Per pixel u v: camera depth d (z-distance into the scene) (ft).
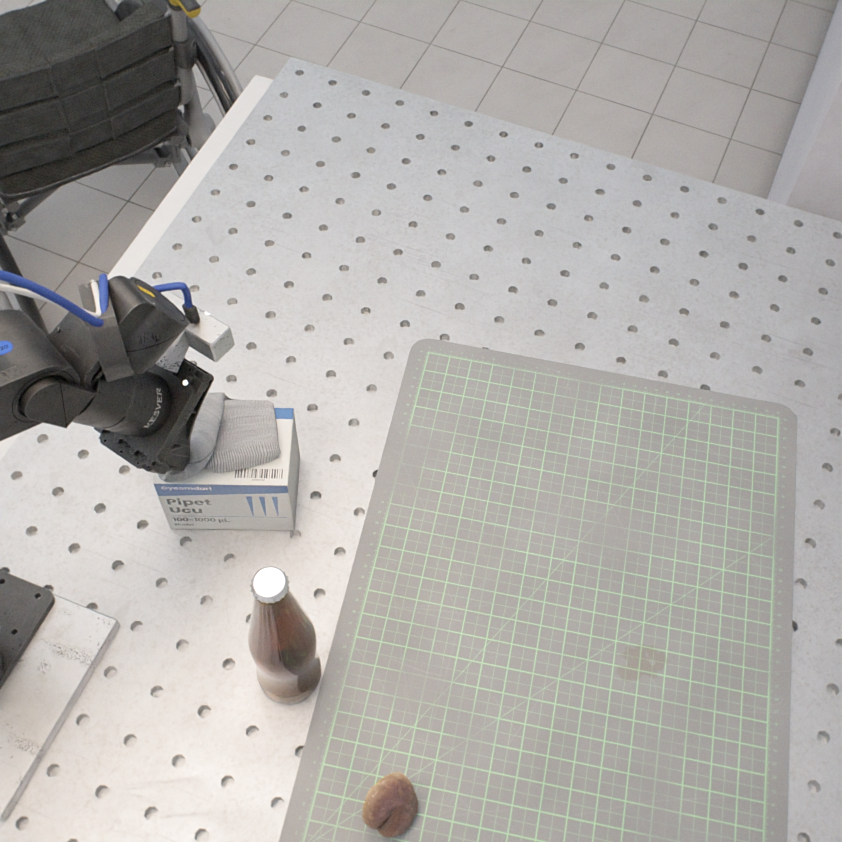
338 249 4.381
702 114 8.740
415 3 9.359
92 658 3.376
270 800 3.211
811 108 6.550
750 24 9.382
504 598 3.581
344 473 3.821
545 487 3.814
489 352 4.123
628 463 3.880
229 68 6.275
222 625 3.500
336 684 3.402
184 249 4.349
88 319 2.518
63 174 6.387
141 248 4.356
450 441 3.901
